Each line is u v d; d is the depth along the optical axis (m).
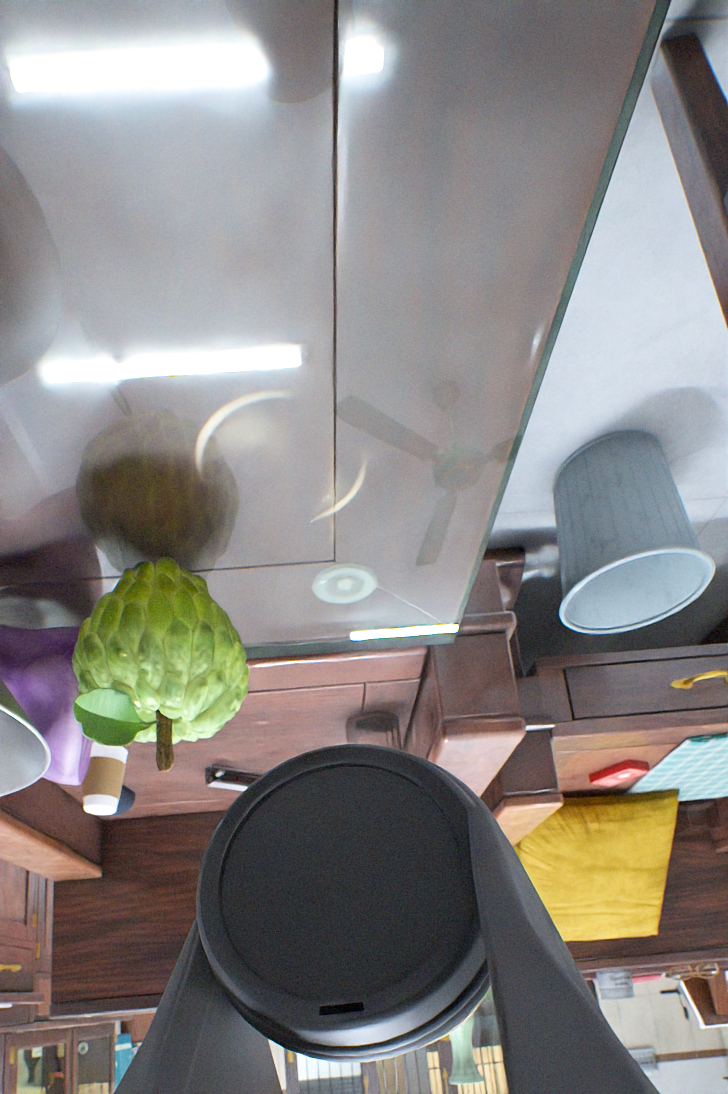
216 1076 0.132
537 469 1.054
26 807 1.021
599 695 1.167
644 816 1.455
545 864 1.469
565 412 0.952
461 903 0.116
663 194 0.695
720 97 0.548
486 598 0.818
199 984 0.136
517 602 1.419
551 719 1.132
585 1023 0.079
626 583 1.113
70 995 1.274
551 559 1.284
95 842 1.321
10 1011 2.241
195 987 0.135
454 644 0.802
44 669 0.346
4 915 2.041
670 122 0.577
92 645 0.304
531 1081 0.078
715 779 1.441
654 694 1.168
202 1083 0.129
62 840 1.154
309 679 0.846
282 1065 5.656
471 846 0.110
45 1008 2.319
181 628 0.303
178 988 0.133
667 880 1.678
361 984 0.116
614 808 1.457
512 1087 0.080
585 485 0.997
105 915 1.315
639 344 0.859
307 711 0.940
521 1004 0.086
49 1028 2.334
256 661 0.799
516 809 1.104
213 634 0.313
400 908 0.120
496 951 0.093
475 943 0.114
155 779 1.158
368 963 0.117
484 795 1.236
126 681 0.304
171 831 1.360
